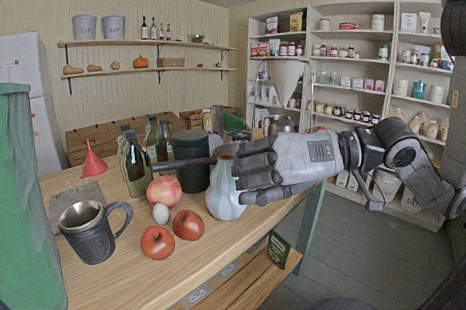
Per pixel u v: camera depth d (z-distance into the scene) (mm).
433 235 1371
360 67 1893
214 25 2852
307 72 2000
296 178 272
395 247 1328
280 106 2387
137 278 292
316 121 2460
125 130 551
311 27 1837
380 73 1763
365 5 1442
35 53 888
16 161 153
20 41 781
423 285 950
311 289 1083
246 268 1010
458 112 288
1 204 124
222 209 415
